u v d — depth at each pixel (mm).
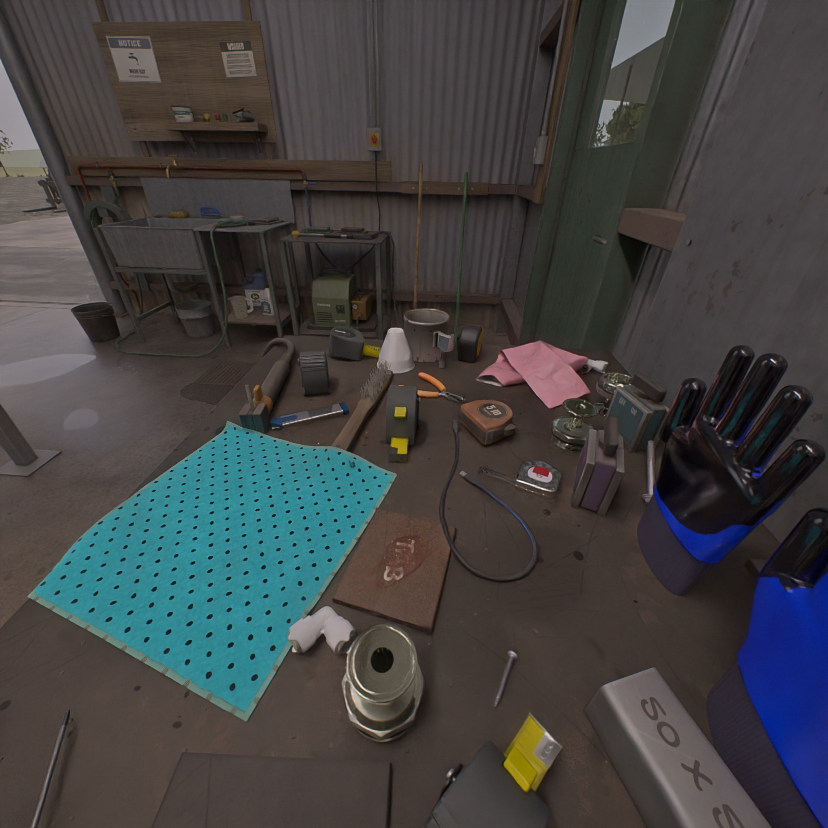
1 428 1638
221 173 2794
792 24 551
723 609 363
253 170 2765
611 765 266
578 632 342
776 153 565
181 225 2935
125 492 1633
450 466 531
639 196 1050
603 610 360
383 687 250
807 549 238
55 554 1370
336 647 314
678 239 787
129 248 2596
